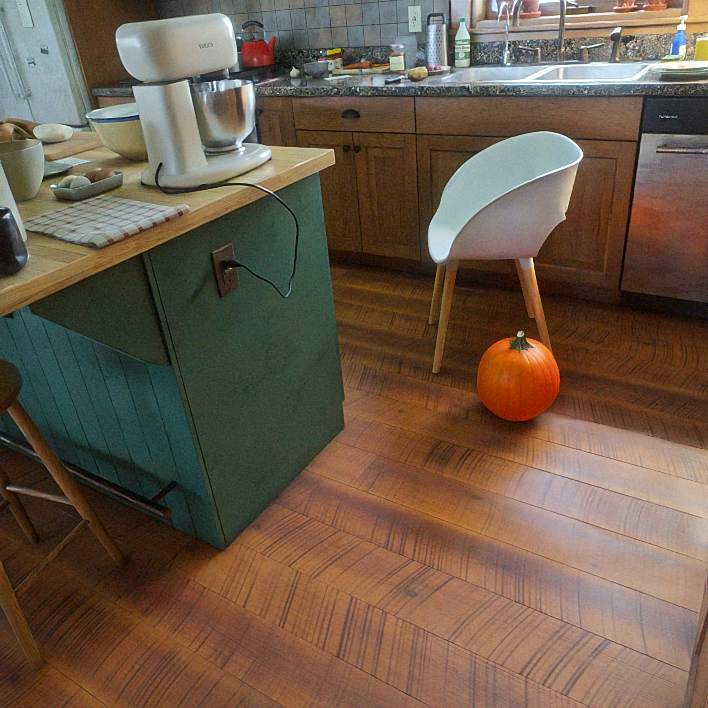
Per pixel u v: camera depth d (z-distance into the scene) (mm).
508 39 2954
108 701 1369
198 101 1489
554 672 1338
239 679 1387
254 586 1602
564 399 2177
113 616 1560
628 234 2484
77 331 1200
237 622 1513
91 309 1216
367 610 1511
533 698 1294
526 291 2616
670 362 2318
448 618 1473
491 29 2961
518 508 1754
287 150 1738
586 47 2722
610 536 1641
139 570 1680
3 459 2161
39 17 3473
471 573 1578
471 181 2504
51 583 1668
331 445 2070
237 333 1580
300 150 1724
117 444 1747
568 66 2741
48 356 1719
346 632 1464
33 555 1761
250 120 1573
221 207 1389
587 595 1494
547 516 1719
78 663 1455
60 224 1285
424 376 2381
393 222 3048
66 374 1713
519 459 1930
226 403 1598
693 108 2168
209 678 1394
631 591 1493
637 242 2479
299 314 1789
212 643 1470
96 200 1425
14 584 1676
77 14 3546
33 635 1532
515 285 2965
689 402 2101
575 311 2723
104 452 1816
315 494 1875
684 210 2336
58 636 1523
